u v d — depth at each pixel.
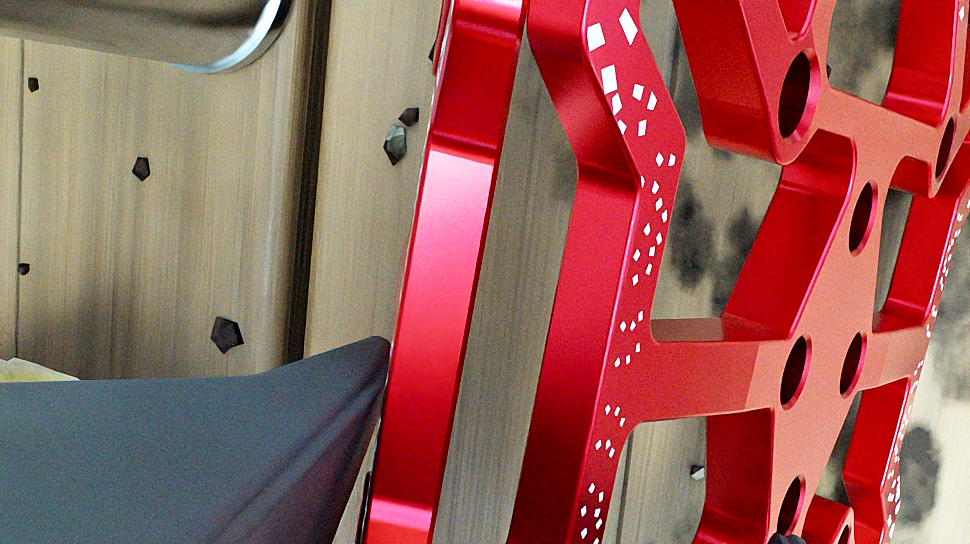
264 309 0.184
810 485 0.124
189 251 0.185
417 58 0.171
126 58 0.181
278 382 0.083
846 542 0.143
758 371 0.105
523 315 0.174
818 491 0.169
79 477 0.057
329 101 0.176
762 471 0.115
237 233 0.182
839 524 0.137
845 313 0.118
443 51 0.080
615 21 0.076
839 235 0.111
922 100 0.127
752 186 0.164
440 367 0.090
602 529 0.093
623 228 0.084
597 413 0.087
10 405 0.061
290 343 0.189
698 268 0.167
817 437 0.122
